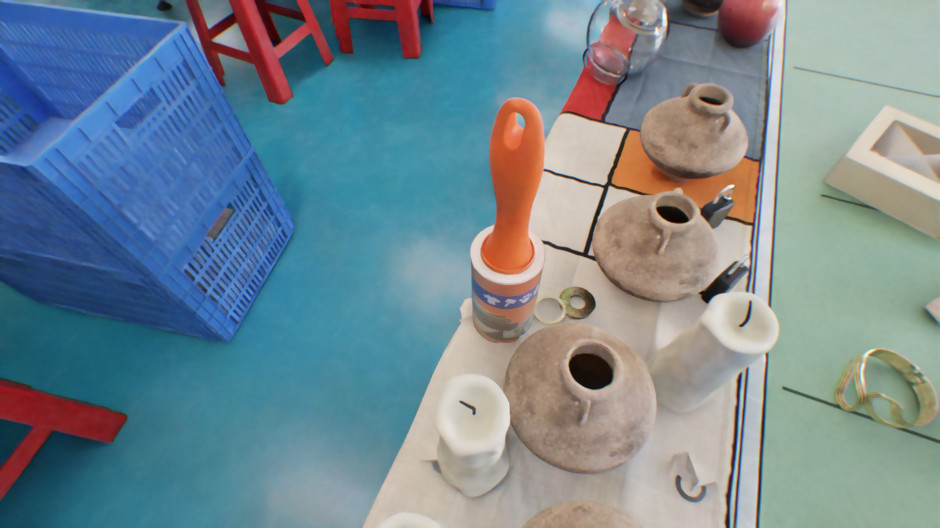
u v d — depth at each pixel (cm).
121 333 125.1
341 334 124.8
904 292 42.8
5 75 112.7
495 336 38.6
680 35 67.7
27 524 99.4
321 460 106.6
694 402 34.8
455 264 137.9
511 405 31.3
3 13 98.4
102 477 104.6
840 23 69.7
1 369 119.3
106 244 85.6
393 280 134.7
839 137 55.0
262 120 176.0
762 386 37.6
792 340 40.0
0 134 113.9
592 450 28.9
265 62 169.0
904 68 63.0
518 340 39.5
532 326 40.6
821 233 46.7
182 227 99.7
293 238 143.6
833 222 47.5
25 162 68.6
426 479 33.6
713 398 37.0
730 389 37.5
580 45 205.0
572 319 41.1
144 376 118.2
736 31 62.0
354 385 116.8
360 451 107.7
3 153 115.2
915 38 67.3
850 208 48.6
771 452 34.8
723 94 44.7
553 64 196.7
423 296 131.6
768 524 32.1
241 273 122.8
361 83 189.3
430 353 121.7
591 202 49.0
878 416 34.5
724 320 29.0
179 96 92.8
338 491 102.9
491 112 178.5
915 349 39.5
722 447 34.9
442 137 170.3
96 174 78.8
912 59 64.2
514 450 34.5
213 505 101.4
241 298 124.8
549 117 176.7
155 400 114.7
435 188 155.6
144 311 115.9
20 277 115.2
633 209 38.7
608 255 38.2
